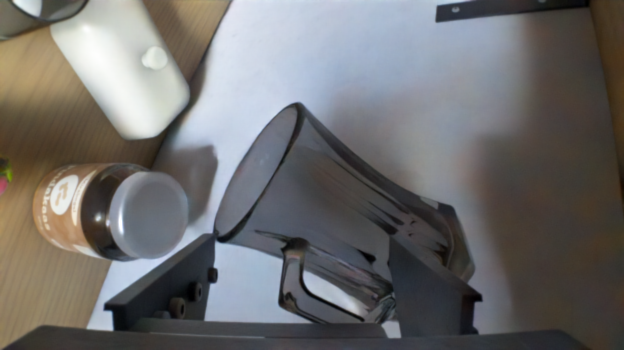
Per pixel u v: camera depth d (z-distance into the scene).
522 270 0.240
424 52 0.363
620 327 0.199
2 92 0.301
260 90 0.438
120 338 0.061
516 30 0.330
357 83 0.380
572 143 0.263
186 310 0.113
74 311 0.361
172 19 0.470
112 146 0.402
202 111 0.466
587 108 0.269
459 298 0.081
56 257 0.347
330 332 0.075
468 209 0.275
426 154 0.311
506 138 0.288
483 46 0.337
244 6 0.548
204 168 0.415
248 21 0.522
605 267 0.218
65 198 0.296
